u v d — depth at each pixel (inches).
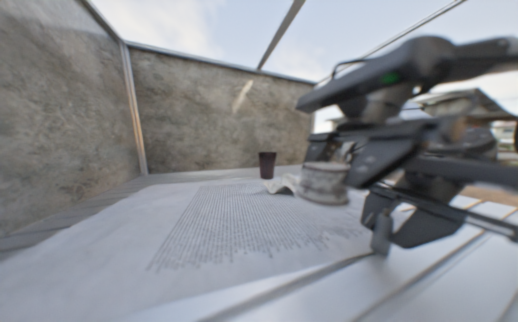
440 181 6.69
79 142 13.46
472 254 7.16
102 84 16.78
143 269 6.21
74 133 13.02
